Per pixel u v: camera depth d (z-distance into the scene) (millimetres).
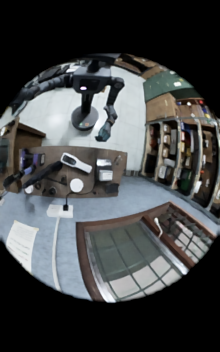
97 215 477
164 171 1137
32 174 423
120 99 1076
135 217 515
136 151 1571
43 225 275
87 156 541
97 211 516
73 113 810
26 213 276
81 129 1006
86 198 654
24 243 95
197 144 620
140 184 1200
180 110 652
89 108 757
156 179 1298
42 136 839
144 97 1142
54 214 361
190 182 825
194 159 752
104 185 656
